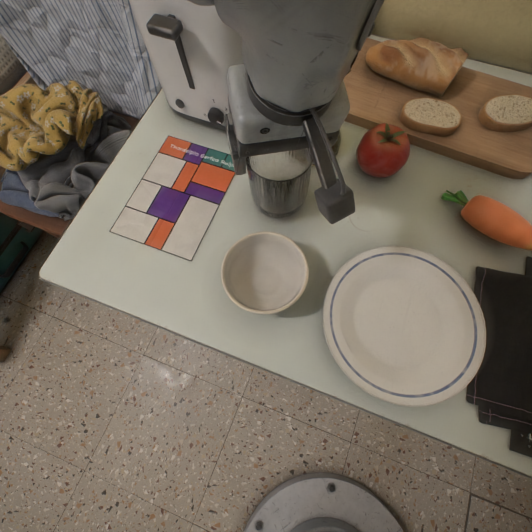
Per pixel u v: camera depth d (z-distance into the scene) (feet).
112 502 3.008
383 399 1.012
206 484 3.051
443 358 1.080
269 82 0.602
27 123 1.972
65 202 1.950
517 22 1.454
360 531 2.792
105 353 3.473
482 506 2.975
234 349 1.131
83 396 3.326
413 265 1.179
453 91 1.465
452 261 1.238
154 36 1.100
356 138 1.443
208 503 2.999
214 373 3.394
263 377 3.376
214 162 1.401
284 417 3.244
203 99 1.295
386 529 2.796
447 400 1.069
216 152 1.419
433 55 1.357
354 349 1.085
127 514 2.975
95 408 3.286
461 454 3.120
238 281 1.159
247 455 3.131
